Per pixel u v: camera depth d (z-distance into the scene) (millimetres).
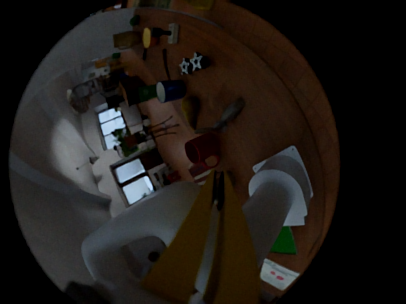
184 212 92
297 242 138
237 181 325
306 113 407
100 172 3827
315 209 97
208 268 72
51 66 237
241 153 271
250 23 298
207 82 258
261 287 297
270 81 124
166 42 283
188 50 239
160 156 5051
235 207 50
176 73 345
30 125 804
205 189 65
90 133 4070
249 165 260
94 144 4016
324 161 341
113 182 3882
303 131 106
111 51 499
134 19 267
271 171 147
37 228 544
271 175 149
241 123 233
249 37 440
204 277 70
